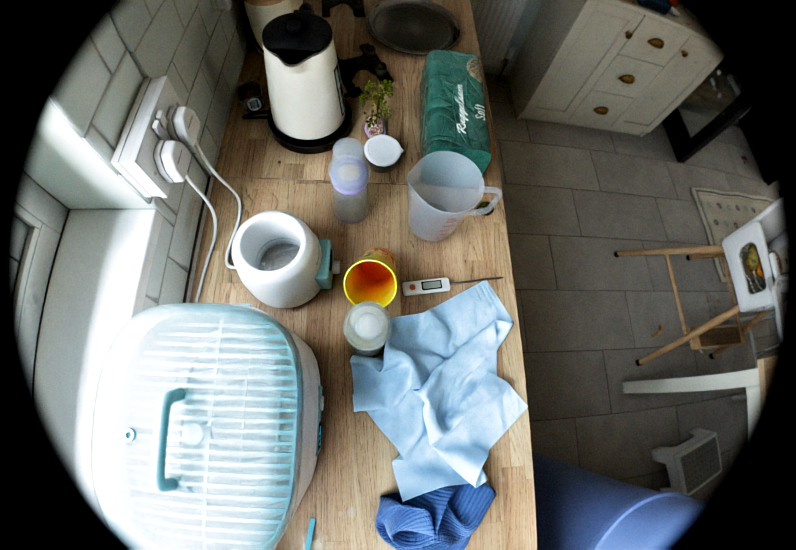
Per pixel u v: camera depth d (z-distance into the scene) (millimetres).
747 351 1682
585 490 868
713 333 1372
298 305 583
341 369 572
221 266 606
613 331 1628
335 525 492
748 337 1714
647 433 1475
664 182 2005
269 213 506
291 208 660
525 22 1775
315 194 676
